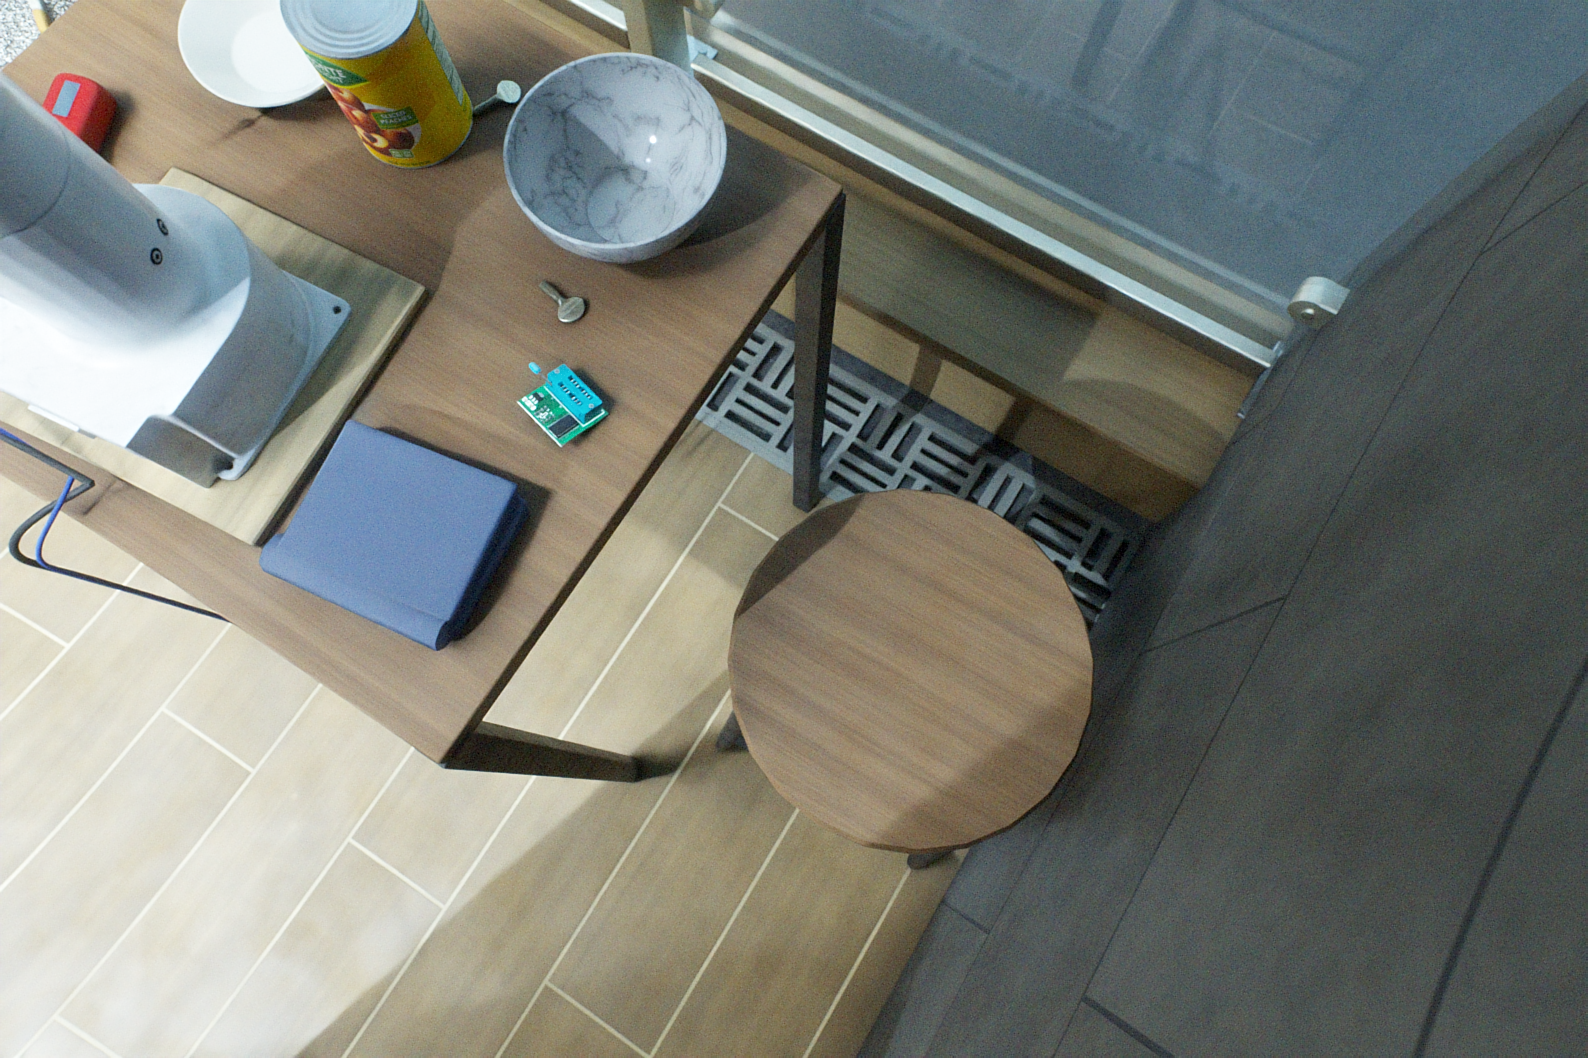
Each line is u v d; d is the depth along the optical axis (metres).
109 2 0.703
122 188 0.492
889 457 1.362
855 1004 1.183
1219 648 0.769
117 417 0.533
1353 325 0.960
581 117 0.637
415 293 0.632
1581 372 0.524
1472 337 0.672
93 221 0.472
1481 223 0.806
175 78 0.689
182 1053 1.191
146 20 0.700
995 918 0.931
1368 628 0.555
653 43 1.236
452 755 0.574
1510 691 0.414
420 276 0.646
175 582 0.595
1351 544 0.646
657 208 0.651
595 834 1.241
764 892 1.218
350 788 1.263
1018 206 1.262
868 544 0.869
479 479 0.580
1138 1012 0.550
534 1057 1.177
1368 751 0.481
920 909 1.209
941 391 1.319
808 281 0.750
